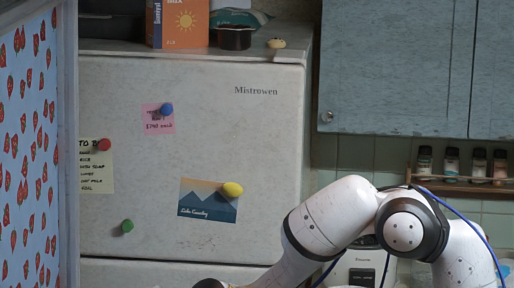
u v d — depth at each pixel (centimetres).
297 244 214.7
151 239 288.8
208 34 294.1
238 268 289.5
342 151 358.0
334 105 322.4
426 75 319.3
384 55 318.9
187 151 282.9
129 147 283.8
